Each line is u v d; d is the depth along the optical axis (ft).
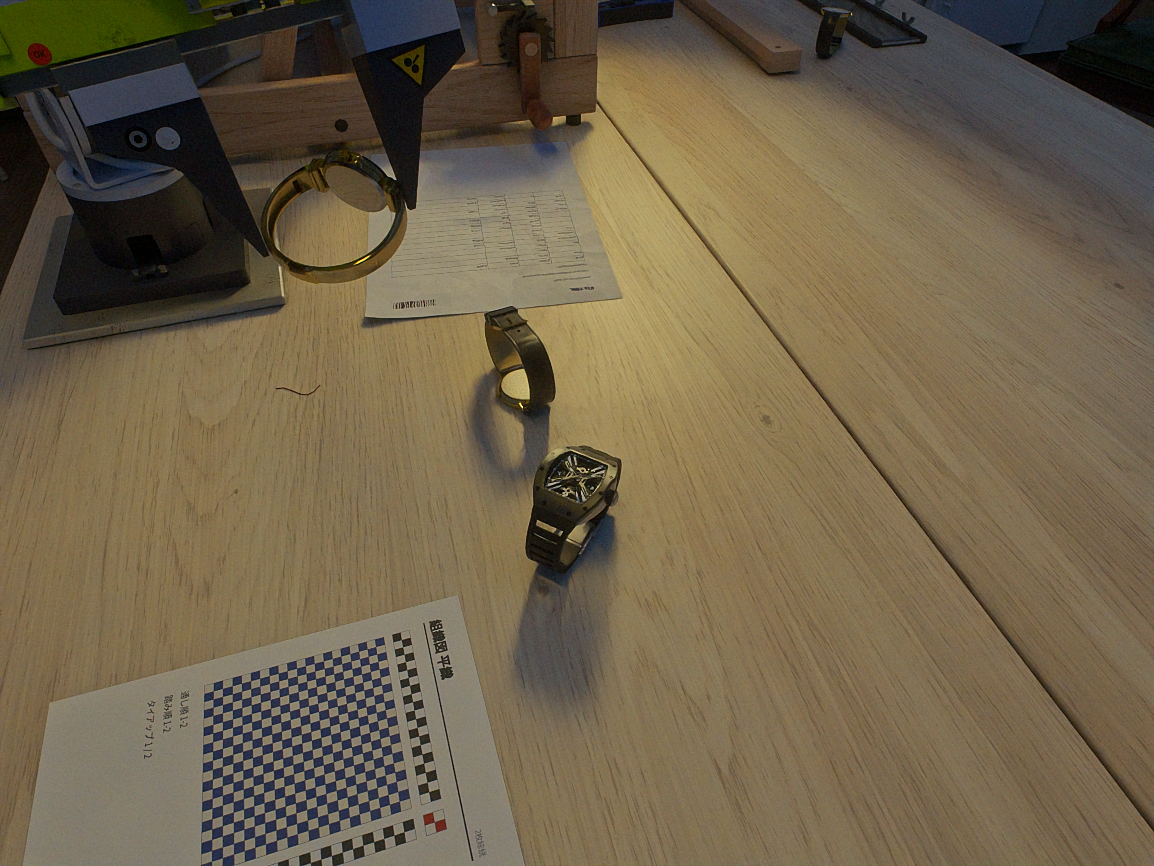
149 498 1.572
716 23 3.561
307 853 1.108
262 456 1.657
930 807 1.162
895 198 2.477
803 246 2.269
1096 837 1.134
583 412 1.762
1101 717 1.264
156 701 1.266
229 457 1.654
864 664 1.326
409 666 1.314
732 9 3.492
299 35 3.414
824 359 1.904
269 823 1.136
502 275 2.146
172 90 0.846
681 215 2.392
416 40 0.933
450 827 1.134
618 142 2.745
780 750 1.221
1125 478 1.635
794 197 2.476
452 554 1.481
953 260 2.224
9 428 1.710
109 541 1.495
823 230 2.334
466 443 1.690
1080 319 2.029
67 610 1.387
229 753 1.208
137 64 0.851
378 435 1.705
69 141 1.739
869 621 1.386
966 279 2.156
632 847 1.119
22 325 1.971
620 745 1.224
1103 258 2.238
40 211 2.371
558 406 1.776
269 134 2.547
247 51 3.338
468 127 2.821
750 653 1.339
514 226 2.330
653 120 2.878
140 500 1.568
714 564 1.470
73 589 1.418
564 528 1.347
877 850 1.119
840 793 1.175
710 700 1.278
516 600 1.410
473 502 1.572
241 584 1.429
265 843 1.117
